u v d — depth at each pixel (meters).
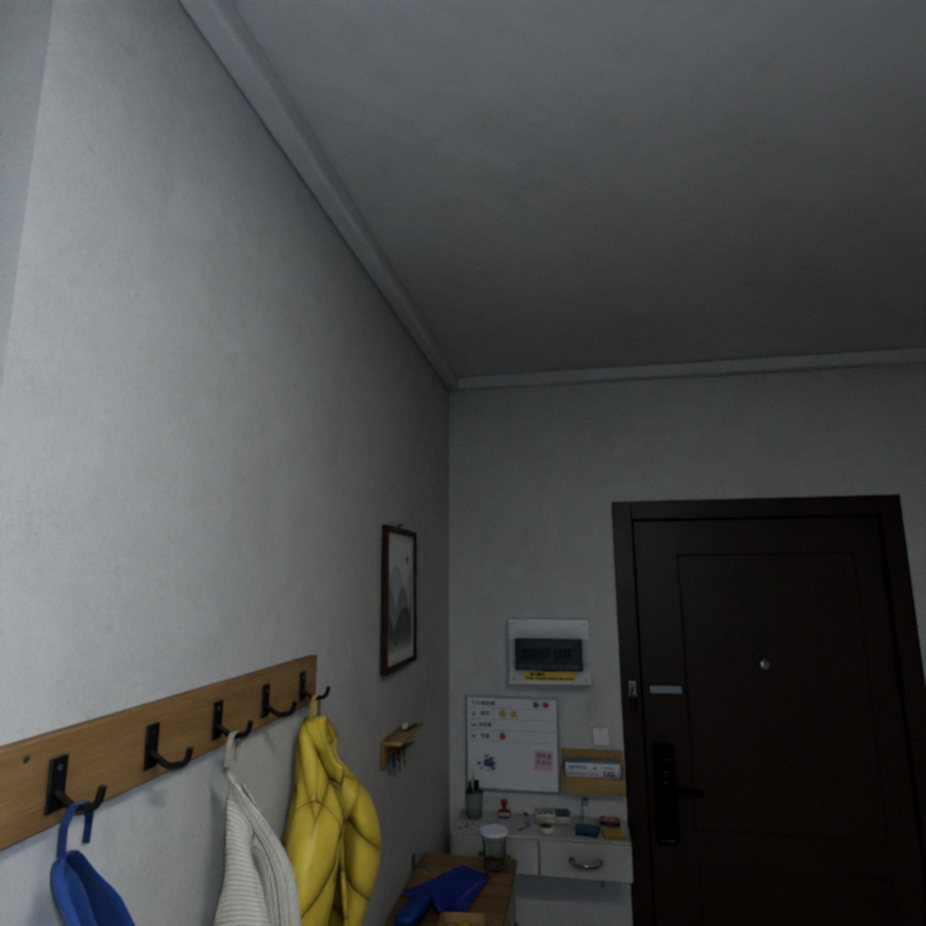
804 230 1.621
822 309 2.104
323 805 1.065
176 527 0.863
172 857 0.828
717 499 2.529
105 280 0.748
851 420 2.503
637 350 2.476
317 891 0.993
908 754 2.270
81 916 0.600
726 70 1.106
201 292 0.944
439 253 1.725
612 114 1.210
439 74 1.111
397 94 1.156
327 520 1.390
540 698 2.511
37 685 0.633
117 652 0.744
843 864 2.240
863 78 1.125
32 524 0.635
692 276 1.867
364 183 1.417
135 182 0.808
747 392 2.595
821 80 1.129
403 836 1.870
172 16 0.899
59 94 0.690
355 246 1.581
